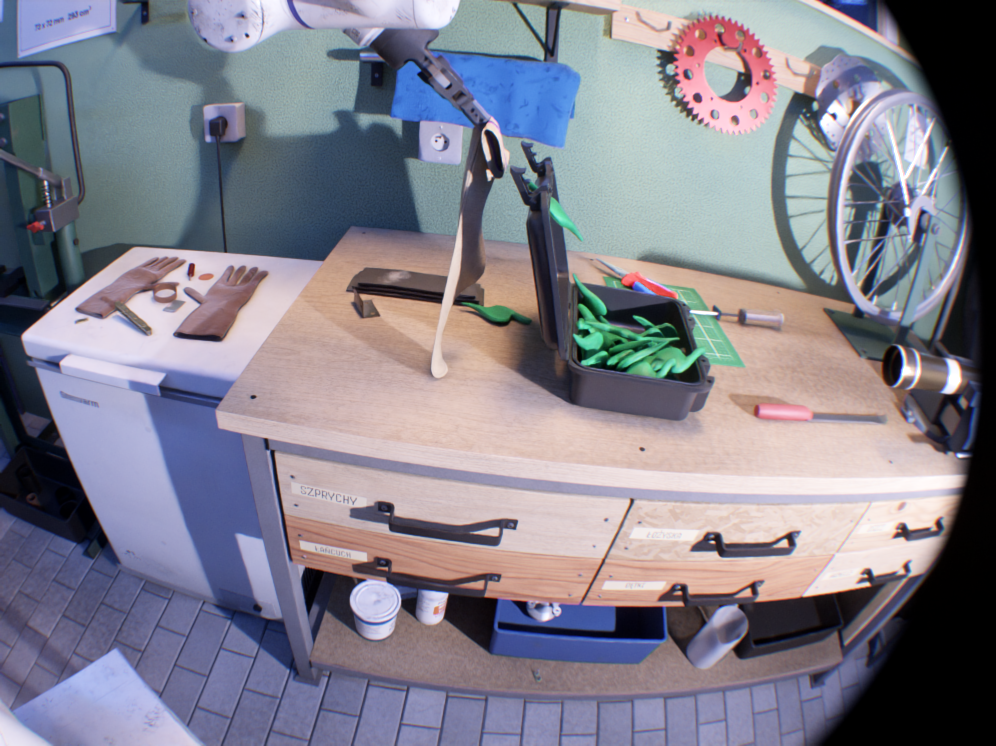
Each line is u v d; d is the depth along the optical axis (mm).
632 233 1145
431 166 1173
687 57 875
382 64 1070
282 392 734
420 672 1060
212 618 1310
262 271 1167
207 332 951
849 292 883
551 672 1039
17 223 1078
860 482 543
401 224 1257
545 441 657
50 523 1426
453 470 689
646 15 873
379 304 950
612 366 728
